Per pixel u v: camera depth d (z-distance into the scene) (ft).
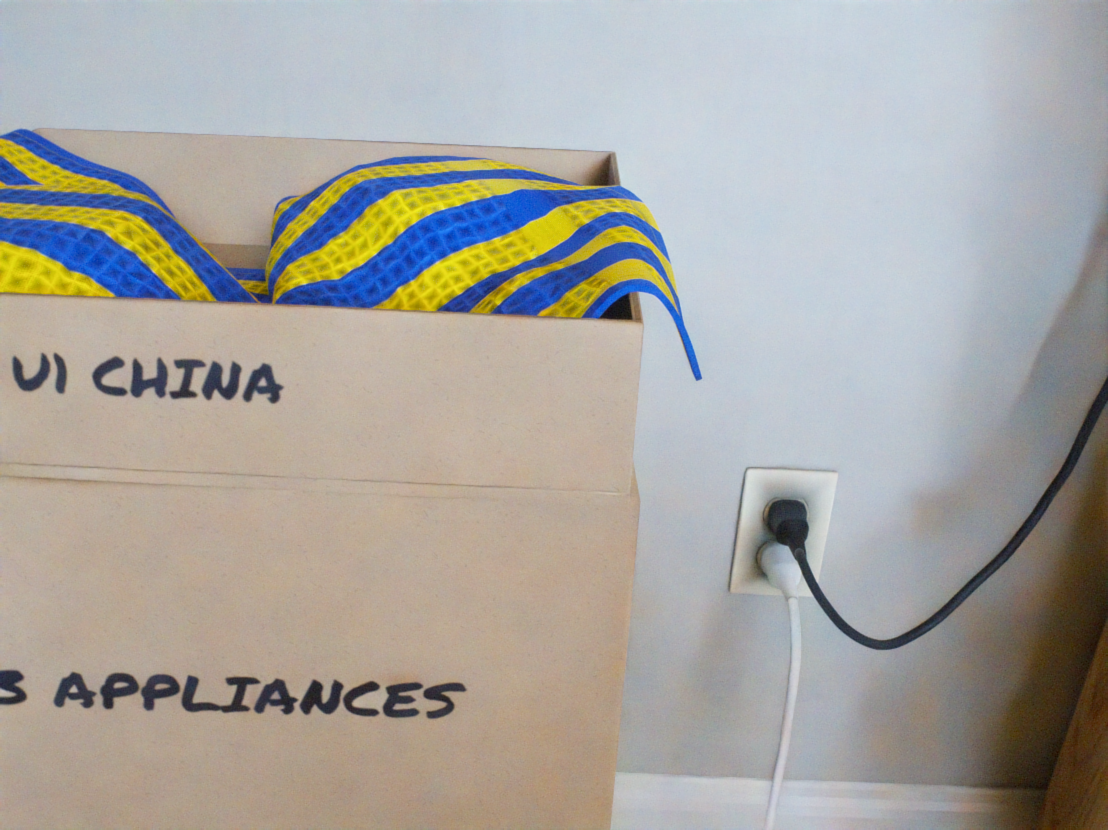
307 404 1.249
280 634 1.407
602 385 1.230
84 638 1.407
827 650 2.797
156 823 1.562
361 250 1.625
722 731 2.930
